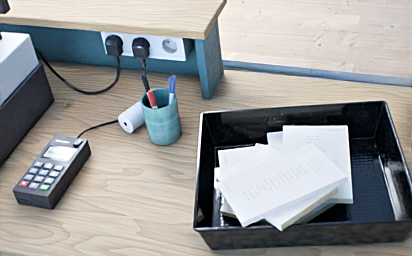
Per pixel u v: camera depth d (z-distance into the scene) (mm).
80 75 1547
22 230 1146
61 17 1395
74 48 1562
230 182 1073
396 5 1814
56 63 1606
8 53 1288
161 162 1253
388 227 987
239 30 1801
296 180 1031
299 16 1826
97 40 1519
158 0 1408
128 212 1152
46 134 1370
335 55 1642
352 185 1142
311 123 1233
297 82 1420
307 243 1033
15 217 1175
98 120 1389
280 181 1040
